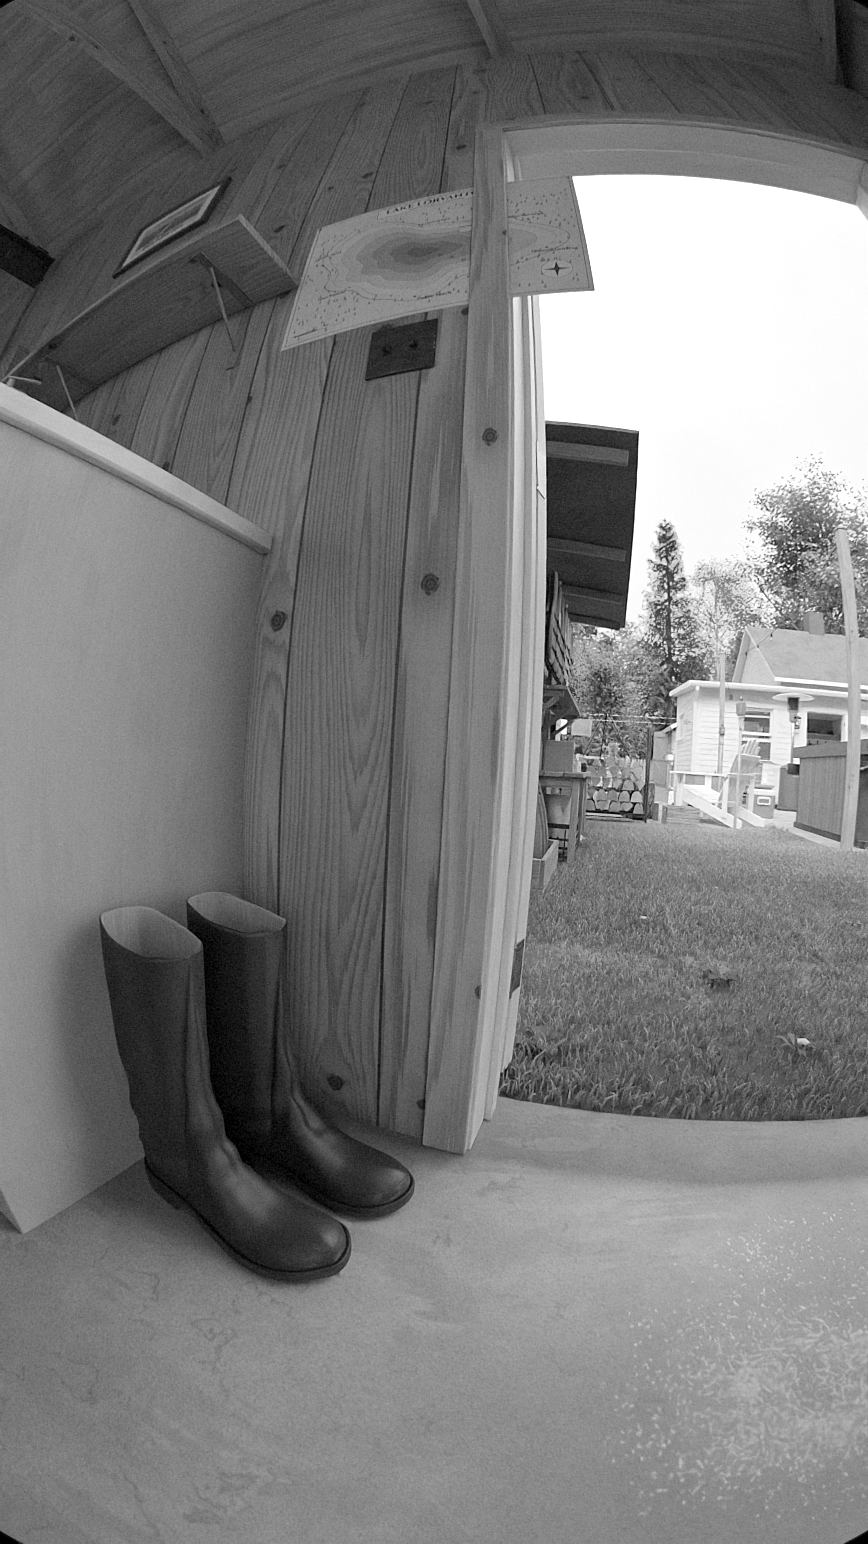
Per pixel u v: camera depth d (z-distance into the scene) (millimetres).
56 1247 306
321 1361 263
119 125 701
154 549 527
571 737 22577
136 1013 424
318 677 694
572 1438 170
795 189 504
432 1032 625
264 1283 353
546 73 522
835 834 4076
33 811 411
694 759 10014
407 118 662
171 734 590
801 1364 176
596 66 468
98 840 490
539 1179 557
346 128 726
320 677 693
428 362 635
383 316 666
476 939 607
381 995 665
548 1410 207
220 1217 396
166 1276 327
